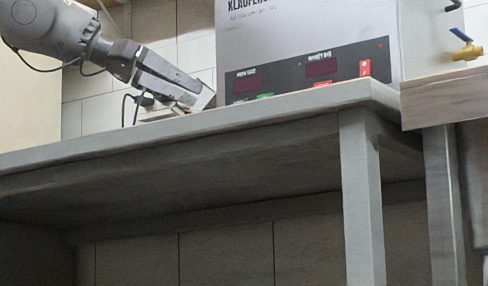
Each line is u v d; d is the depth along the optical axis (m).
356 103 1.316
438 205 1.295
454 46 1.634
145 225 2.168
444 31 1.604
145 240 2.238
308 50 1.533
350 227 1.298
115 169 1.555
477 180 1.294
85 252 2.333
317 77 1.511
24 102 2.251
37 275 2.214
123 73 1.798
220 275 2.105
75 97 2.442
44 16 1.701
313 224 2.001
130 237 2.214
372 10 1.482
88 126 2.398
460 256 1.282
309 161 1.661
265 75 1.566
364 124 1.315
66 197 1.922
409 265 1.867
